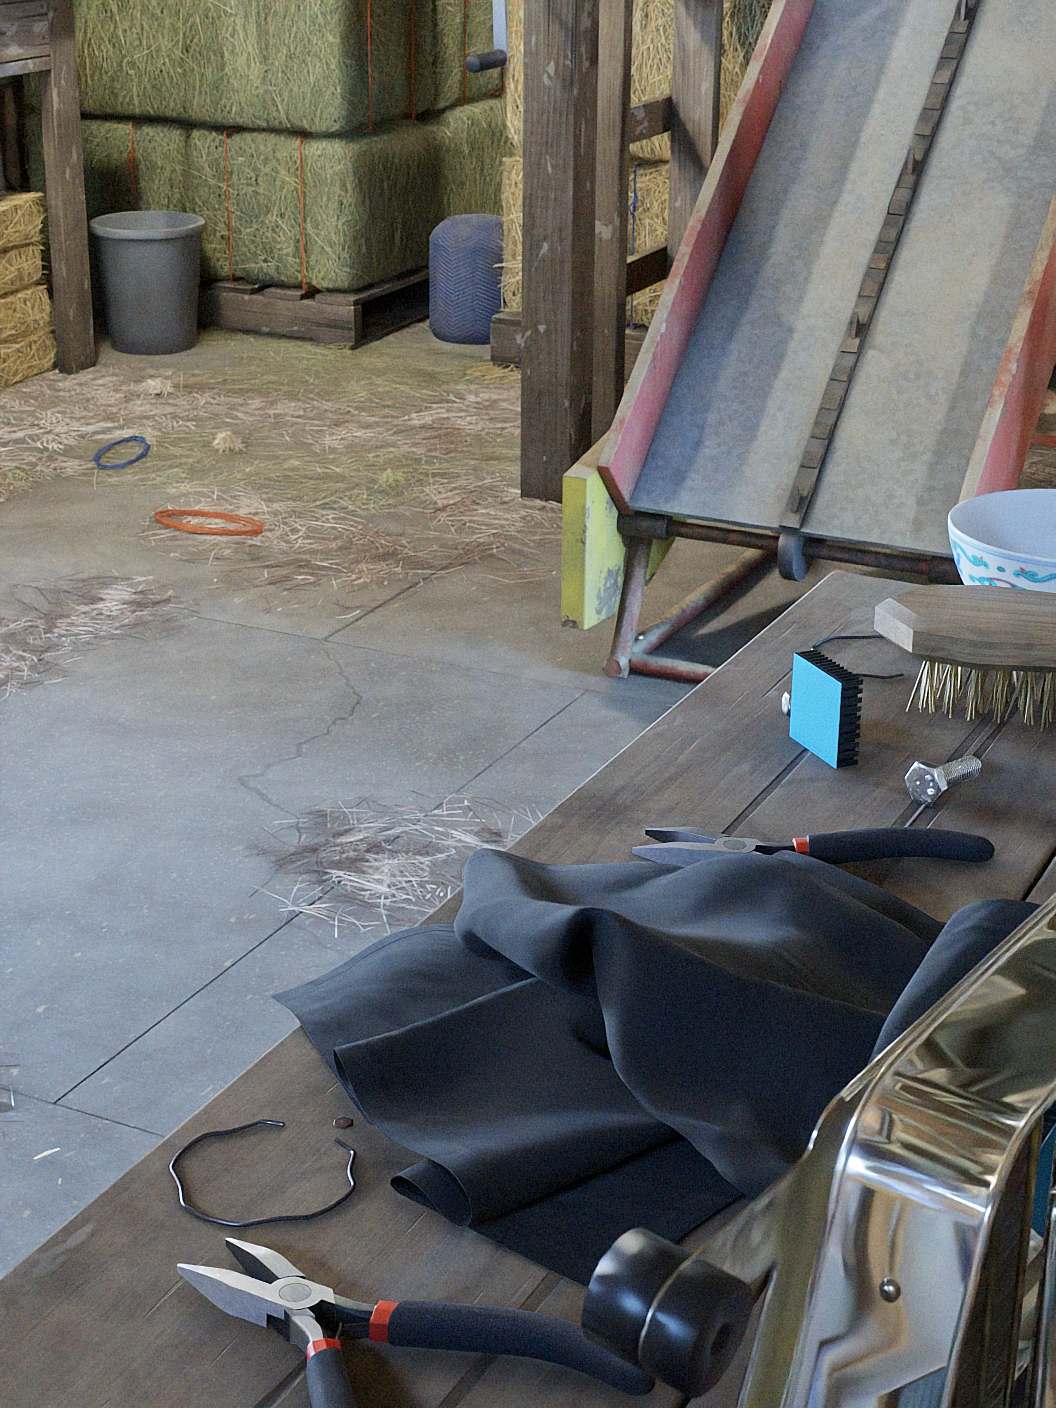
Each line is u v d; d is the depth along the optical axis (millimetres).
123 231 5271
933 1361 423
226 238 5537
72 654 3625
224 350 5459
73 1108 2417
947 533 3268
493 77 5886
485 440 4764
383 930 2786
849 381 3425
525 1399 635
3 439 4725
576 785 3181
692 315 3549
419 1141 732
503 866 895
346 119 5297
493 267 5457
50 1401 633
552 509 4335
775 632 1189
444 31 5630
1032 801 1000
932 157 3573
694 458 3453
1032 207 3475
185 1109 2417
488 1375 644
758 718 1083
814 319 3502
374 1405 632
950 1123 429
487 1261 693
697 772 1025
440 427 4844
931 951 716
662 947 756
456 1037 785
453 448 4693
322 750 3285
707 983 752
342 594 3891
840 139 3642
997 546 1205
